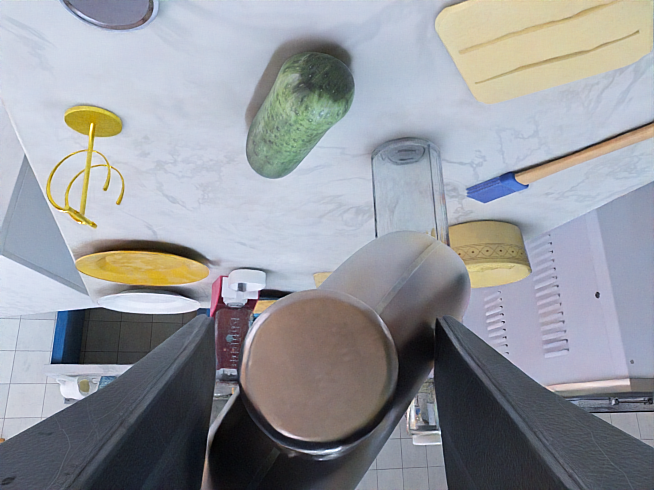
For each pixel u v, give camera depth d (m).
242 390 0.065
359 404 0.064
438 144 0.516
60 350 2.112
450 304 0.100
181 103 0.440
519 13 0.338
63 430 0.055
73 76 0.403
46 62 0.387
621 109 0.464
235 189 0.606
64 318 2.152
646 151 0.540
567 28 0.352
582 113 0.468
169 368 0.071
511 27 0.349
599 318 1.054
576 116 0.473
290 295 0.070
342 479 0.083
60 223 0.696
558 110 0.463
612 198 0.656
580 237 1.118
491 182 0.595
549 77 0.402
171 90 0.422
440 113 0.463
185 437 0.075
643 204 1.111
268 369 0.066
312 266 0.919
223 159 0.535
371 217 0.700
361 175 0.578
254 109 0.450
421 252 0.105
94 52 0.377
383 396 0.064
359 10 0.344
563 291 1.162
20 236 1.148
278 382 0.065
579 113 0.468
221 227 0.724
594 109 0.463
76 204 0.637
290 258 0.871
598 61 0.386
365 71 0.404
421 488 2.916
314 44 0.374
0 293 1.308
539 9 0.335
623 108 0.462
